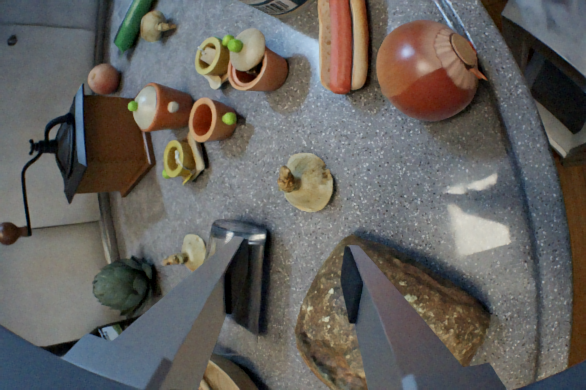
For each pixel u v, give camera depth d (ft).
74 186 1.528
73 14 2.272
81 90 1.445
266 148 1.188
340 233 1.020
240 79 1.077
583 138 1.990
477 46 0.608
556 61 0.904
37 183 1.831
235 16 1.254
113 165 1.587
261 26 1.163
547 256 0.543
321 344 0.785
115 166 1.609
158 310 0.211
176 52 1.557
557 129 2.174
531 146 0.559
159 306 0.216
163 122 1.342
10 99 1.675
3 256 1.521
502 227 0.699
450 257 0.799
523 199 0.649
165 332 0.185
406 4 0.793
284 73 1.075
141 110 1.275
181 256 1.407
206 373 1.511
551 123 2.212
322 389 1.103
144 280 1.718
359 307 0.298
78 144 1.390
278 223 1.178
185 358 0.181
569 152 2.085
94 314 2.003
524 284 0.654
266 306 1.251
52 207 1.903
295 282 1.149
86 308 1.967
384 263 0.774
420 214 0.851
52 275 1.823
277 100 1.139
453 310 0.644
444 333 0.618
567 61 0.800
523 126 0.567
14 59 1.689
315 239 1.082
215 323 0.266
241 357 1.388
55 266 1.865
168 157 1.431
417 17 0.780
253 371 1.346
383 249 0.839
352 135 0.967
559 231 0.521
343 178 0.999
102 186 1.786
